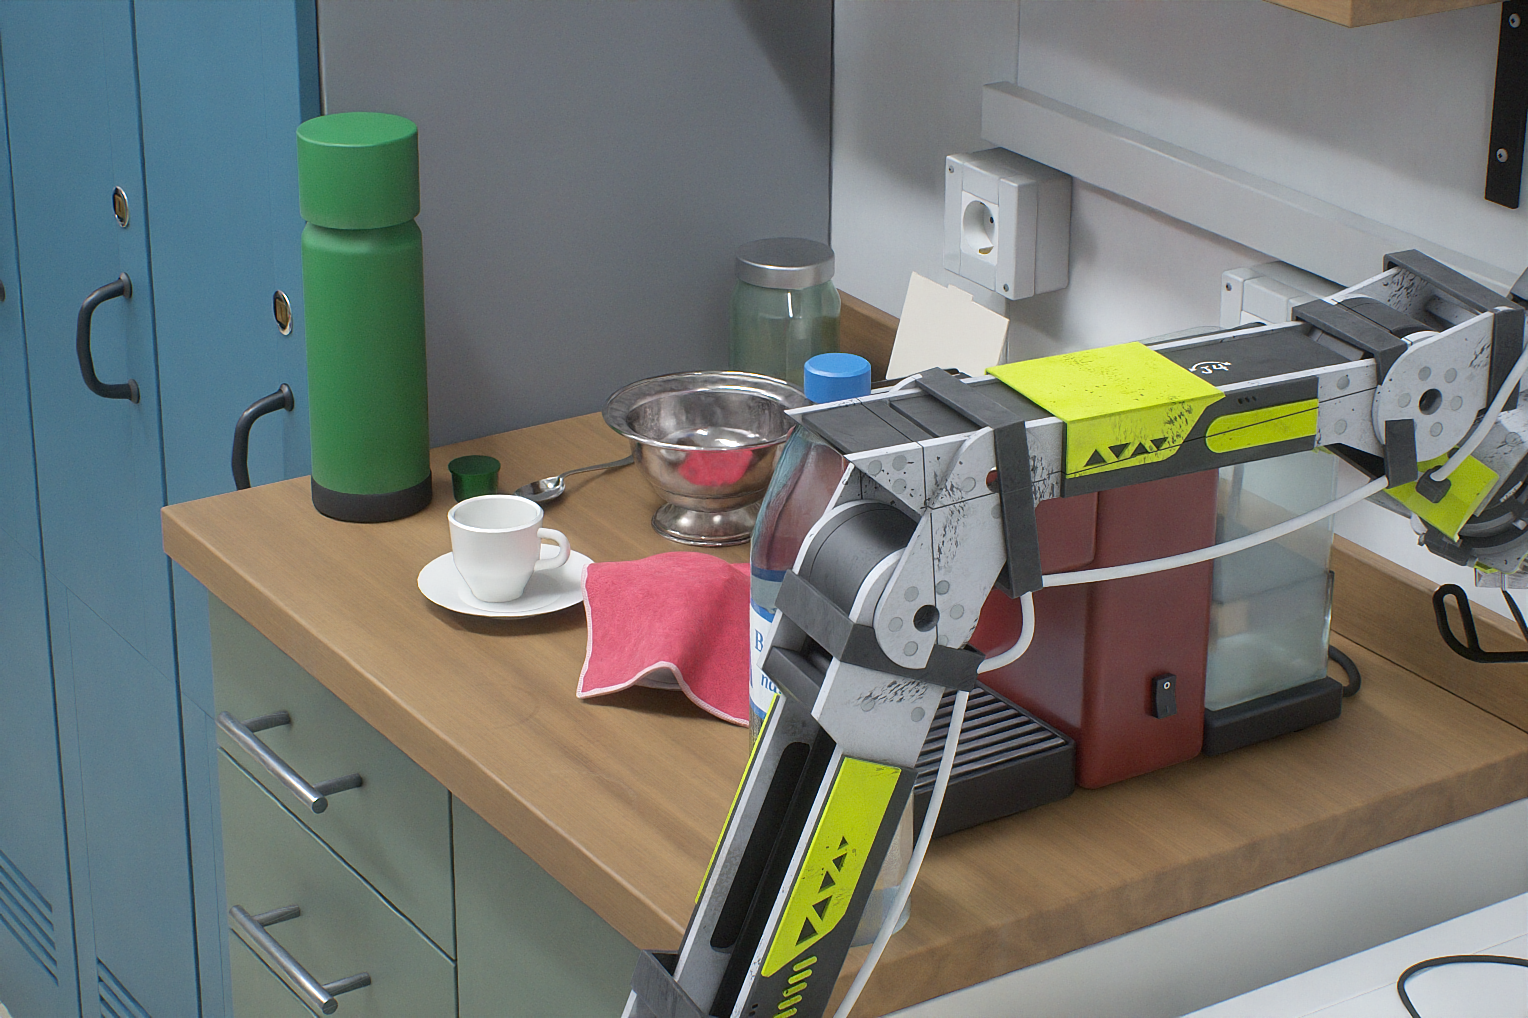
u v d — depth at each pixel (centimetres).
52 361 284.7
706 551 226.0
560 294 247.1
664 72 245.7
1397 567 209.1
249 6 234.5
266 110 235.7
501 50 237.6
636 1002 142.5
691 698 201.6
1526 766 199.8
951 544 134.1
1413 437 142.4
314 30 229.5
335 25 229.8
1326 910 194.1
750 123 251.4
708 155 250.3
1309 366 141.1
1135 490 185.9
